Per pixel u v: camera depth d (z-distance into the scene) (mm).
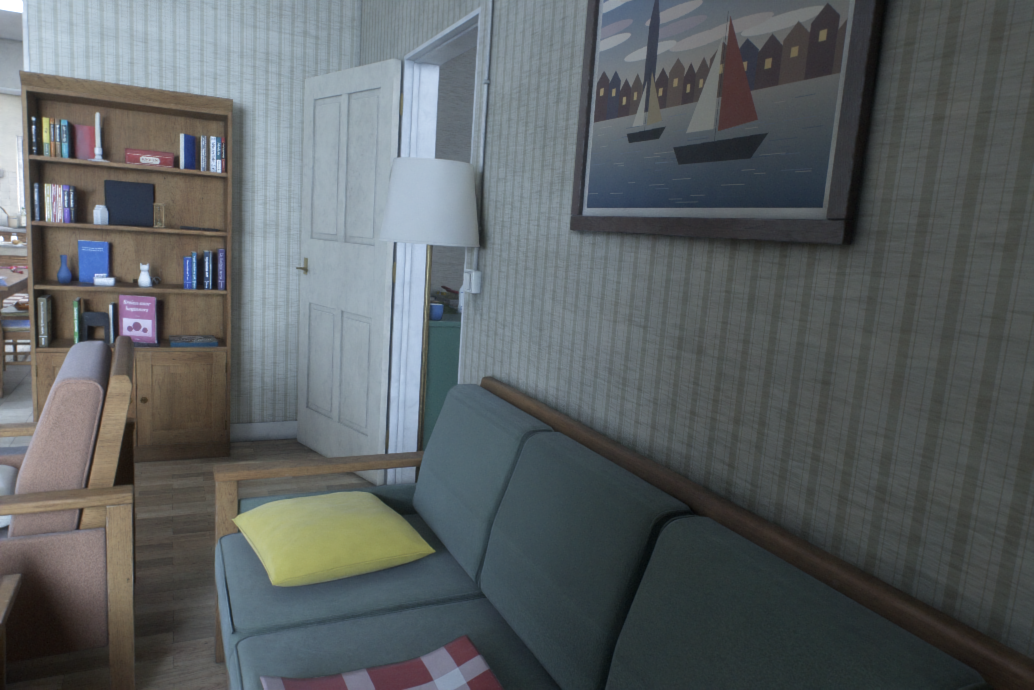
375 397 3677
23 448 3924
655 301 1664
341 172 3803
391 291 3583
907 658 899
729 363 1445
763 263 1361
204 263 3809
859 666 923
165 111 3719
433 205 2319
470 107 5228
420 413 2570
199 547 2916
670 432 1617
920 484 1078
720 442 1470
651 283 1678
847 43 1173
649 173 1658
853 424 1183
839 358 1207
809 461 1265
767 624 1054
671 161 1585
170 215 3931
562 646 1443
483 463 1937
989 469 987
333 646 1562
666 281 1627
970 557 1011
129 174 3816
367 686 1381
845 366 1196
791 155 1279
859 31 1136
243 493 3512
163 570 2711
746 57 1378
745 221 1363
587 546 1456
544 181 2154
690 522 1287
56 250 3735
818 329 1246
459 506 1981
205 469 3801
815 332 1252
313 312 4132
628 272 1762
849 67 1153
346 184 3789
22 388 5159
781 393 1322
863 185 1163
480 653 1449
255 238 4159
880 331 1137
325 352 4054
